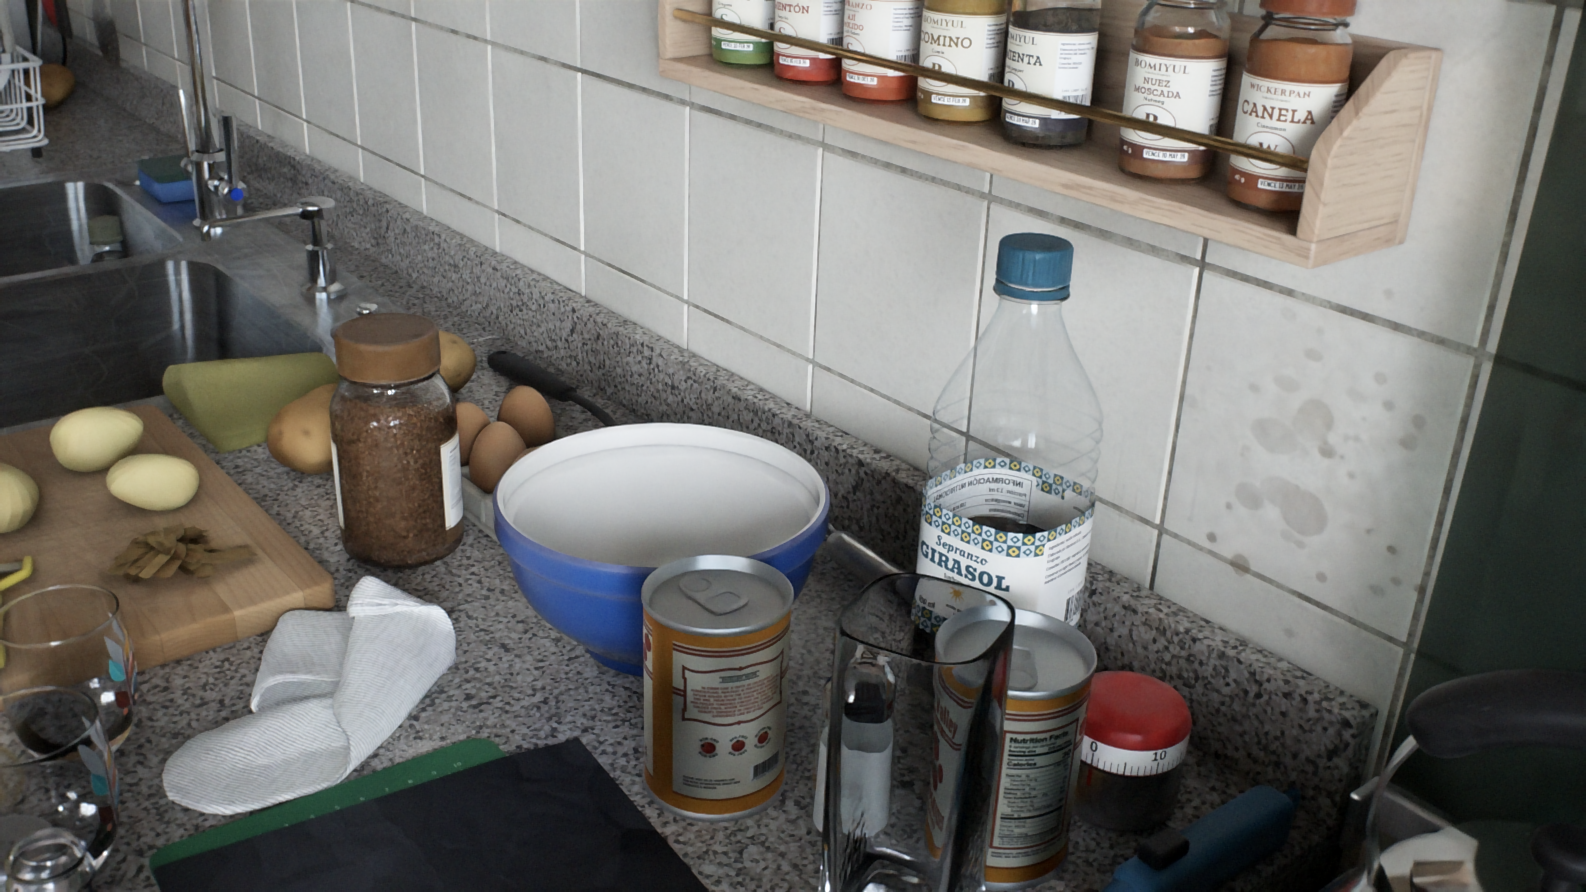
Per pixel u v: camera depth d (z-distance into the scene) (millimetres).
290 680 794
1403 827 670
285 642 830
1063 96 718
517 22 1222
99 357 1483
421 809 716
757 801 727
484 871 677
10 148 1819
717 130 1038
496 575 935
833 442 983
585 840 700
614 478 918
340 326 905
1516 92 597
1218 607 785
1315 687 731
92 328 1470
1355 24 646
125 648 725
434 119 1387
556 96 1201
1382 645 710
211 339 1523
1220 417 755
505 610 897
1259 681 747
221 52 1815
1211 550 783
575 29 1154
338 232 1585
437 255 1400
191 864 673
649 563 917
